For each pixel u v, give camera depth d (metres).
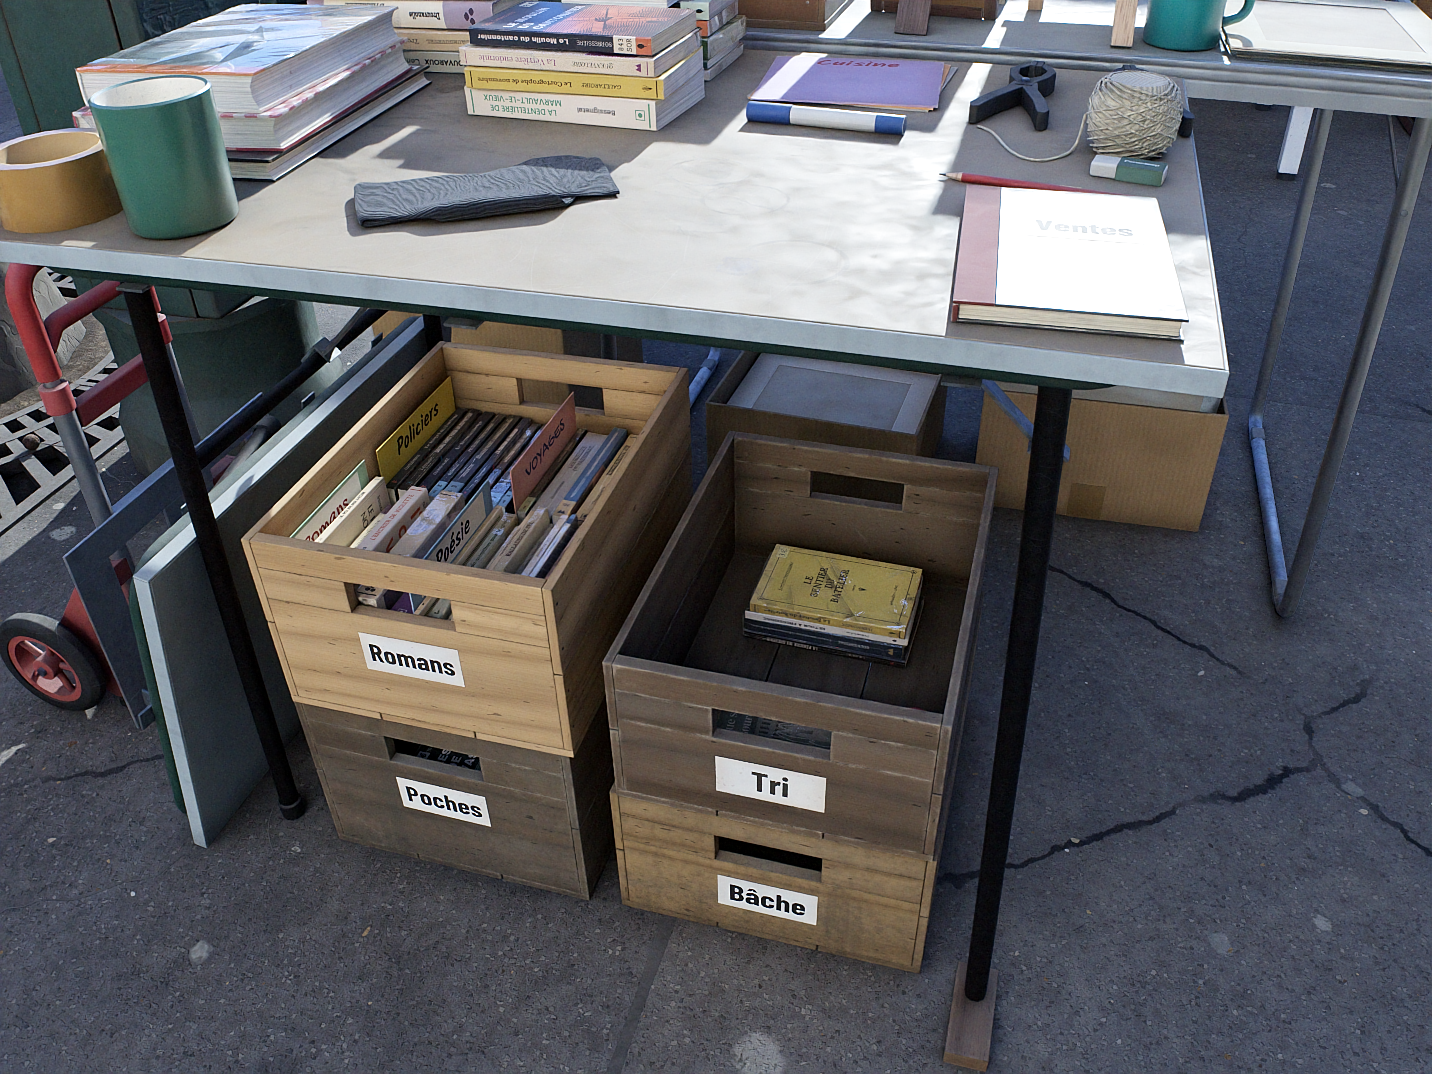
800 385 1.854
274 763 1.249
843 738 0.971
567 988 1.128
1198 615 1.565
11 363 2.129
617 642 1.021
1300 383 2.083
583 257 0.763
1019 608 0.821
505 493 1.227
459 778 1.151
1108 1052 1.061
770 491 1.325
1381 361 2.149
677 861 1.137
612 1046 1.078
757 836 1.080
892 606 1.220
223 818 1.288
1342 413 1.348
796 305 0.697
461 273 0.746
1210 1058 1.053
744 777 1.034
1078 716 1.416
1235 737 1.381
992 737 1.391
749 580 1.348
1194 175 0.878
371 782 1.199
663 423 1.208
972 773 1.345
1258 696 1.437
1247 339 2.227
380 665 1.076
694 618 1.251
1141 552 1.681
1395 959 1.129
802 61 1.149
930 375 1.870
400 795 1.198
